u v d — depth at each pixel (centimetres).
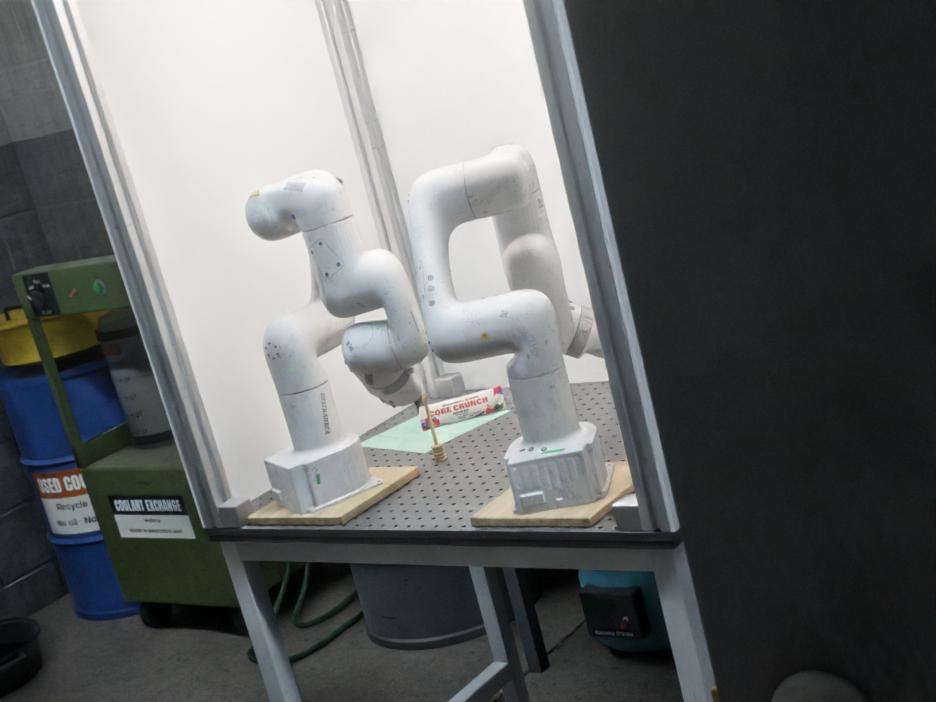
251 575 242.8
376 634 377.8
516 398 205.2
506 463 205.6
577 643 349.8
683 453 87.1
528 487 203.6
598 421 242.4
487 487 224.8
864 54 74.0
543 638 357.2
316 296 236.1
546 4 171.9
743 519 86.8
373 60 266.6
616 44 80.0
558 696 327.0
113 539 418.4
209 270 243.4
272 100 255.5
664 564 193.3
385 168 272.1
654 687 319.9
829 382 81.1
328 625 399.1
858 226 77.3
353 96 267.0
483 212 208.5
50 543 475.2
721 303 82.5
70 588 453.7
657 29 78.6
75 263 389.3
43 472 436.7
